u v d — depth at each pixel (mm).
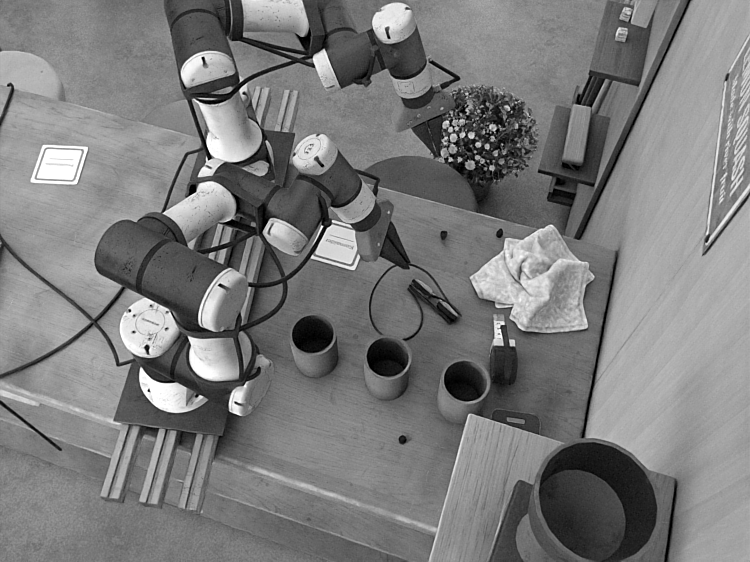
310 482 1190
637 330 1059
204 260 858
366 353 1191
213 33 1036
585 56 3089
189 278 839
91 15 3204
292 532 2062
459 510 683
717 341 702
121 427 1204
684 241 936
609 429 1058
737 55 921
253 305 1345
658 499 493
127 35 3145
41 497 2206
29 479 2232
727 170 823
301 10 1136
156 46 3114
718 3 1138
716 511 586
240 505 2098
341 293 1358
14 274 1377
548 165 2016
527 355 1298
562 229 2671
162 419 1203
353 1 3250
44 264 1387
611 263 1390
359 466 1202
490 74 3040
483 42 3129
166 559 2121
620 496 539
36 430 1512
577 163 1975
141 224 898
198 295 833
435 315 1336
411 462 1205
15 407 1771
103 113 1568
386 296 1355
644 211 1268
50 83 2026
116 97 2975
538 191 2753
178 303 844
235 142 1174
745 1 967
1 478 2233
